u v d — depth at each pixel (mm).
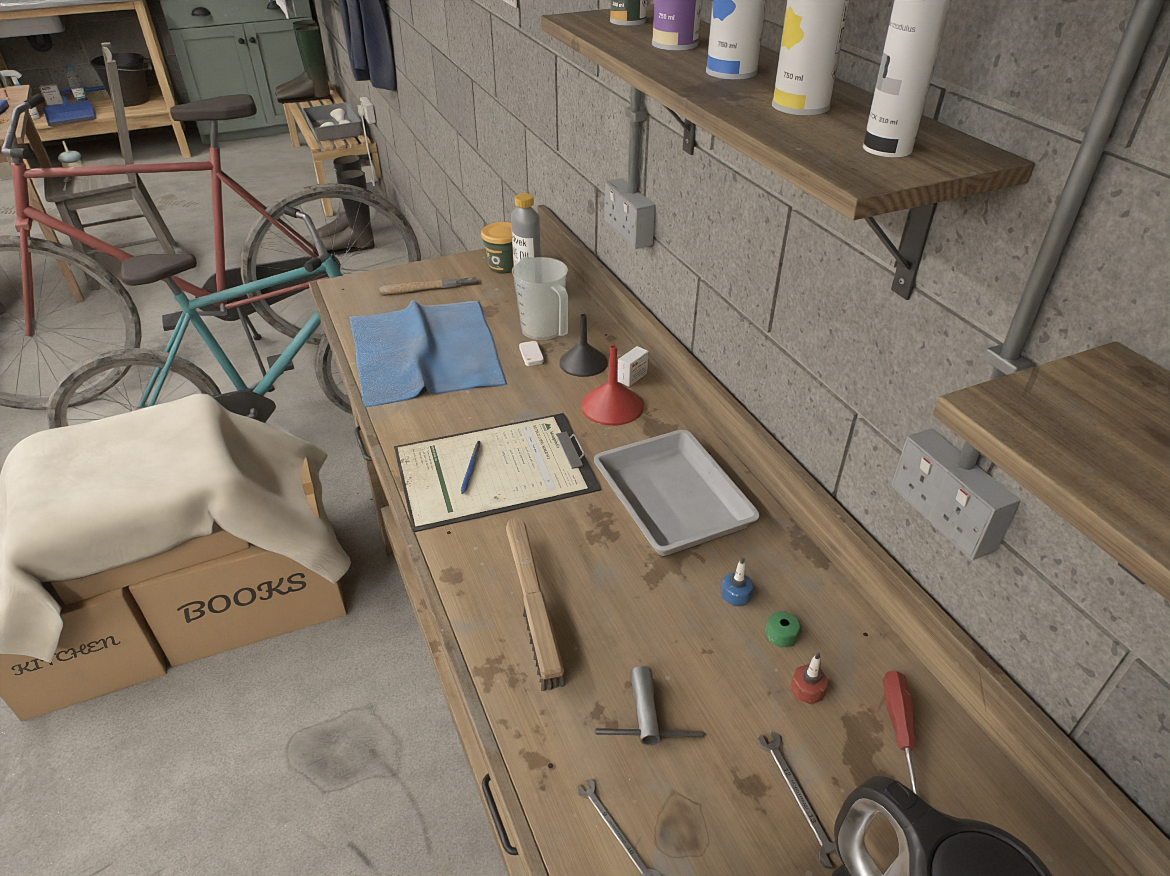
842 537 1227
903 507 1127
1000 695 1004
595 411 1547
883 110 793
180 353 3312
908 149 813
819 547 1293
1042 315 844
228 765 1942
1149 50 683
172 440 1991
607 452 1424
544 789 990
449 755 1963
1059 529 894
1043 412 687
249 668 2152
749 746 1034
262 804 1869
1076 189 750
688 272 1518
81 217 4315
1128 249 743
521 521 1278
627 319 1757
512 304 1887
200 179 4717
